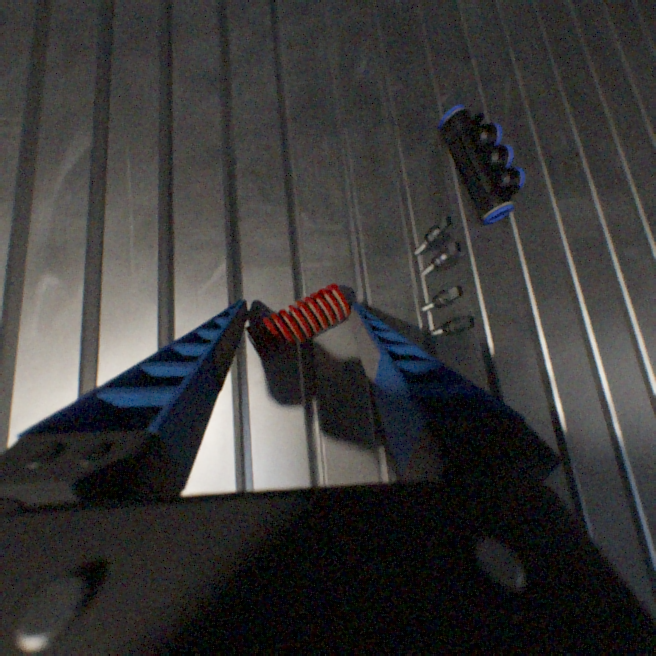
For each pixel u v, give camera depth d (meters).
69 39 0.183
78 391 0.144
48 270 0.154
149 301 0.157
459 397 0.083
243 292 0.165
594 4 0.261
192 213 0.171
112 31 0.202
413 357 0.107
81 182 0.166
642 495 0.172
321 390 0.160
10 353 0.148
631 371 0.189
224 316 0.131
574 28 0.255
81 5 0.189
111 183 0.168
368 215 0.186
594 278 0.200
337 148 0.195
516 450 0.059
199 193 0.174
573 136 0.228
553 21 0.249
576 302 0.198
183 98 0.185
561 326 0.188
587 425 0.177
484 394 0.077
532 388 0.177
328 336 0.167
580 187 0.215
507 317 0.185
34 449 0.052
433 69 0.219
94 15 0.189
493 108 0.219
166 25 0.204
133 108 0.179
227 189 0.183
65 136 0.170
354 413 0.160
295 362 0.161
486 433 0.063
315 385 0.161
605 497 0.169
